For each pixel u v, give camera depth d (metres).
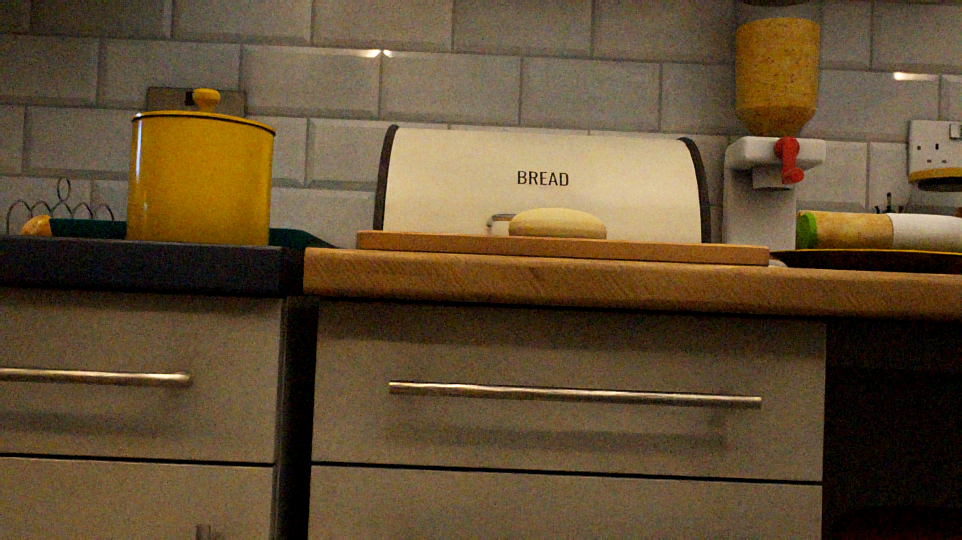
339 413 0.797
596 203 1.040
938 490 1.377
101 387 0.776
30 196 1.374
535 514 0.795
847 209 1.388
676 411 0.800
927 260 0.825
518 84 1.390
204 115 0.812
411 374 0.799
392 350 0.800
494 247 0.784
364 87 1.384
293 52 1.386
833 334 1.314
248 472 0.775
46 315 0.778
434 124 1.386
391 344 0.800
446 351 0.800
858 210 1.388
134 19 1.385
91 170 1.376
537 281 0.763
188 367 0.778
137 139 0.829
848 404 1.381
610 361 0.801
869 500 1.376
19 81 1.380
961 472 1.378
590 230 0.852
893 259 0.823
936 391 1.383
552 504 0.796
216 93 0.871
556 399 0.757
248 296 0.781
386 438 0.797
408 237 0.786
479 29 1.389
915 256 0.812
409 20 1.389
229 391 0.777
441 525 0.794
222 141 0.820
